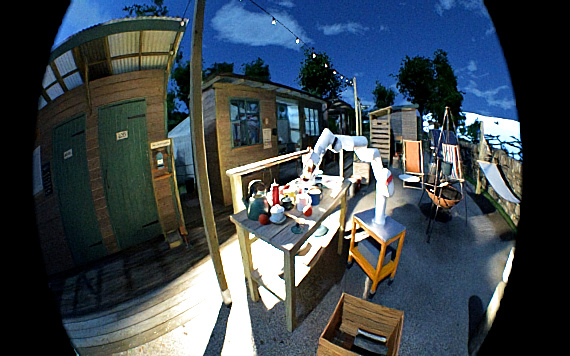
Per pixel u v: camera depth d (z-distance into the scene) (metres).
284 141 7.389
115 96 1.387
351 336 0.794
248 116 6.201
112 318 0.545
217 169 3.338
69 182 0.685
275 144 4.498
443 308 0.508
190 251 1.904
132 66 1.595
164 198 2.292
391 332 0.625
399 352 0.498
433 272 0.907
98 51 0.737
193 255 1.830
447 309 0.463
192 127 0.959
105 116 1.284
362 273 1.351
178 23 1.422
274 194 1.051
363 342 0.602
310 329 0.947
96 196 1.212
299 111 5.342
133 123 1.746
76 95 0.655
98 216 1.227
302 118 5.508
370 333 0.749
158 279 1.311
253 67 32.589
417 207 2.175
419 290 0.850
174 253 1.815
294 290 0.889
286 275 0.857
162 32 1.438
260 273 1.161
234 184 1.342
